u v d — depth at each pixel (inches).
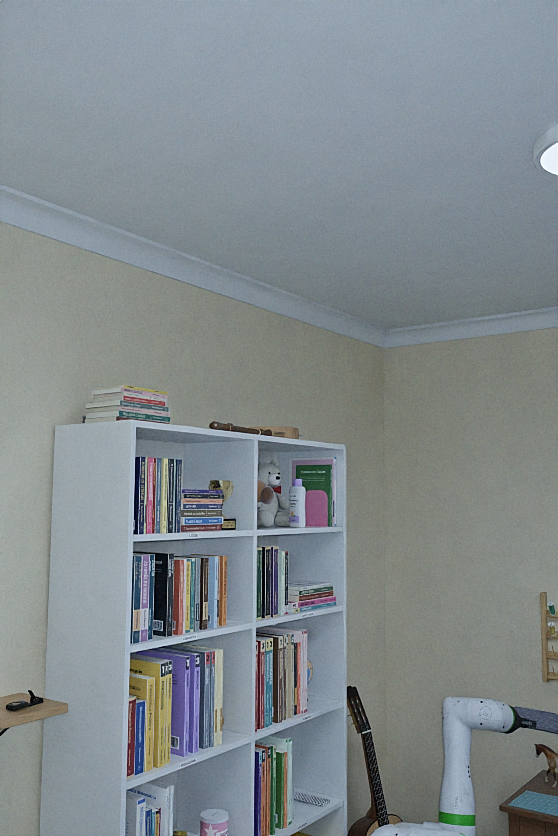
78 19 55.24
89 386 95.89
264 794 99.42
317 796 113.62
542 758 131.69
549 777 126.95
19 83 63.78
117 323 100.16
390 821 128.09
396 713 147.89
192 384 110.86
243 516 100.57
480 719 109.05
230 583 100.81
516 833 114.26
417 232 98.17
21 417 87.82
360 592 144.28
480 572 140.86
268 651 101.70
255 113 68.42
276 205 89.59
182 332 109.82
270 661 102.17
